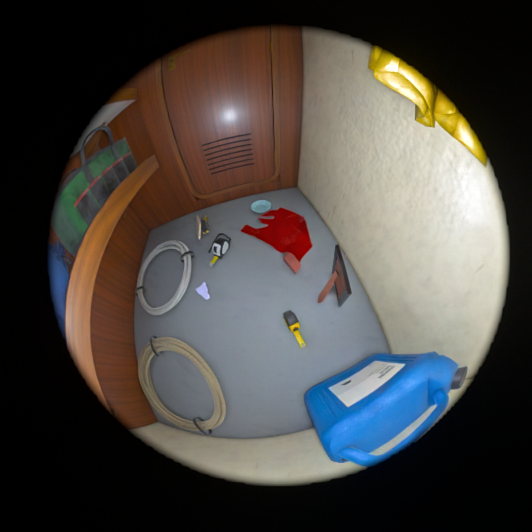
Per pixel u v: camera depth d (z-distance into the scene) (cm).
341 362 37.0
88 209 10.2
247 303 50.3
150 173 37.3
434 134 7.3
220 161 60.4
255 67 20.3
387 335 38.3
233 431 20.2
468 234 8.6
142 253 63.3
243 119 45.0
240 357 39.3
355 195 43.0
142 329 39.9
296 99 40.5
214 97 29.9
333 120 34.1
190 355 34.9
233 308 49.1
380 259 39.6
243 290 53.1
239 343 42.1
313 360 38.5
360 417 9.5
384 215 33.4
